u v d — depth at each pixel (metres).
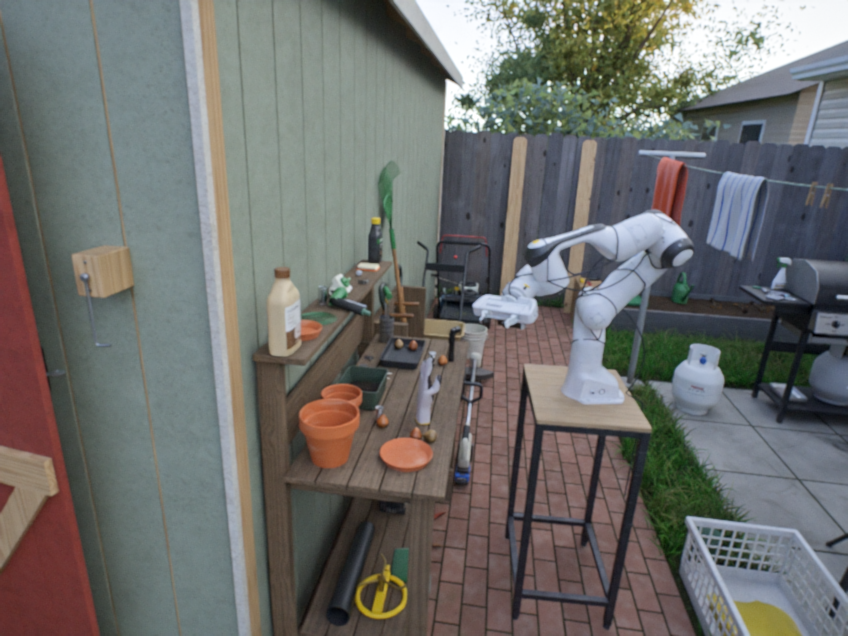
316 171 1.777
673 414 3.702
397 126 3.089
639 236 1.603
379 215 2.808
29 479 1.217
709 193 5.425
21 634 1.468
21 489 1.239
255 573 1.547
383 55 2.593
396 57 2.900
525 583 2.241
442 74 5.049
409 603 1.575
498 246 5.902
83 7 1.029
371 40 2.344
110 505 1.428
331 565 2.006
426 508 1.459
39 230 1.198
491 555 2.383
